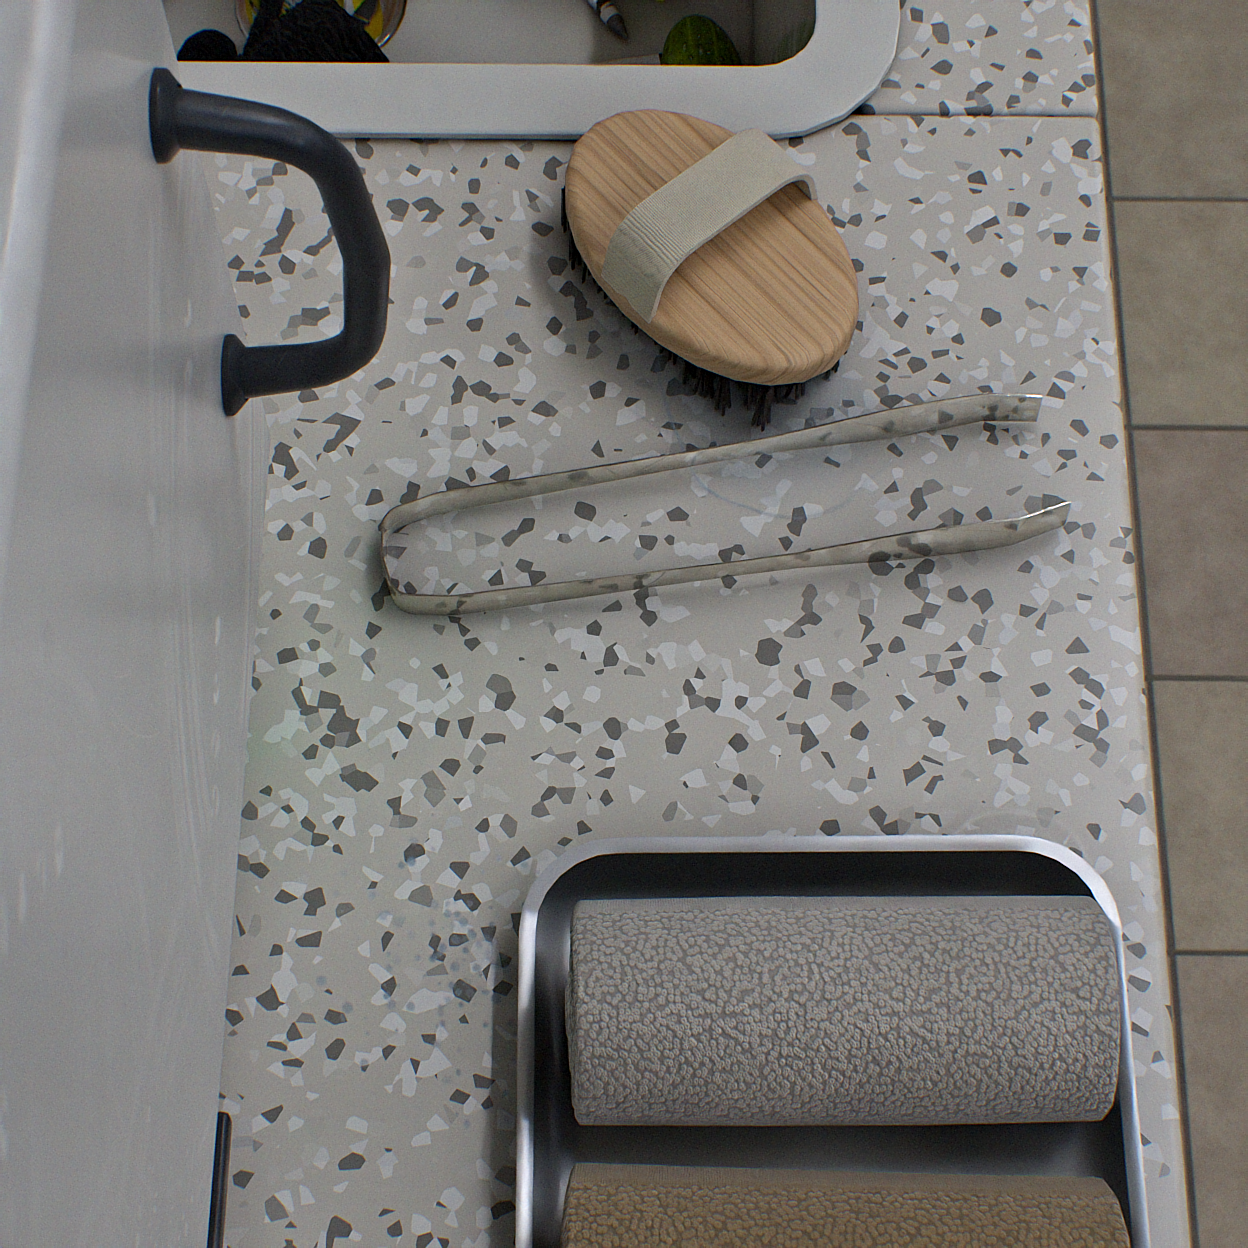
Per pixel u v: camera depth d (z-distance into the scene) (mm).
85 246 498
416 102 914
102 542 517
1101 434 863
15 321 454
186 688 614
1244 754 1788
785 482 856
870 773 812
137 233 549
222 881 670
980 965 715
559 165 909
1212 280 1953
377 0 1233
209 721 648
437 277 890
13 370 450
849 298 845
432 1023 777
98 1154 519
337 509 852
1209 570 1849
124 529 539
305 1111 766
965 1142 760
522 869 798
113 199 524
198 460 628
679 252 826
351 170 585
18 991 450
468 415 867
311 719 820
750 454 854
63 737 483
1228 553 1855
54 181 472
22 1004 453
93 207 505
